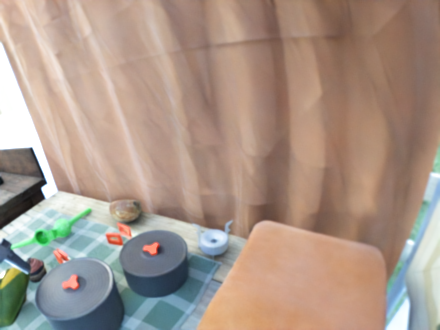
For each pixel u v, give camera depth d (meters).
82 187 1.098
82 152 0.998
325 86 0.277
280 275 0.302
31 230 0.975
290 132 0.400
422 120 0.157
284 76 0.343
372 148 0.257
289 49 0.302
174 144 0.661
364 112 0.247
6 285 0.501
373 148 0.255
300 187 0.430
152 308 0.520
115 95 0.672
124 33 0.537
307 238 0.323
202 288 0.511
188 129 0.562
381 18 0.129
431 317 0.129
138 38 0.527
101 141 0.838
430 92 0.126
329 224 0.418
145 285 0.520
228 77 0.431
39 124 1.090
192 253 0.604
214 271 0.534
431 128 0.146
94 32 0.576
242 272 0.328
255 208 0.540
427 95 0.132
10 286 0.501
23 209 1.236
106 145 0.839
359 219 0.333
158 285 0.510
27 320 0.609
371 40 0.166
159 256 0.534
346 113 0.281
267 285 0.294
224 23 0.354
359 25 0.170
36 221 1.021
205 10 0.374
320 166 0.364
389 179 0.247
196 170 0.619
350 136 0.297
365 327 0.175
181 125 0.572
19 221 1.079
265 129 0.426
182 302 0.503
